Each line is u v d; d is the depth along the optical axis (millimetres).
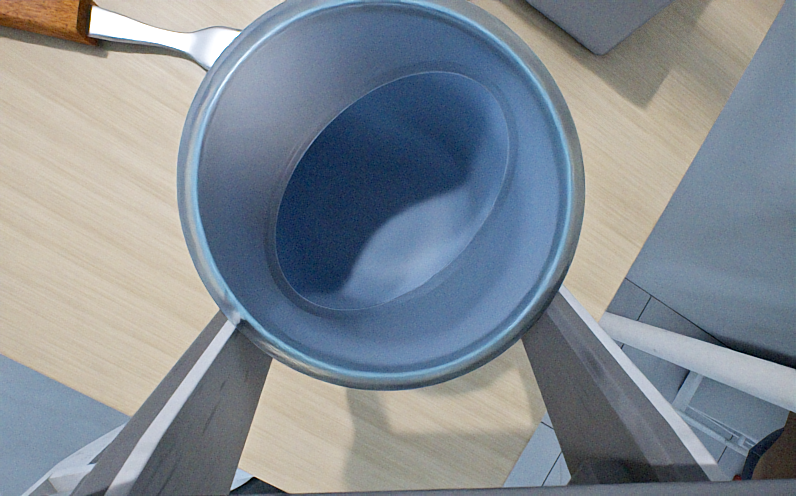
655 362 1138
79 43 137
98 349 142
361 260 153
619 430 55
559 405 75
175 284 145
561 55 164
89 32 132
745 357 160
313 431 155
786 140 374
